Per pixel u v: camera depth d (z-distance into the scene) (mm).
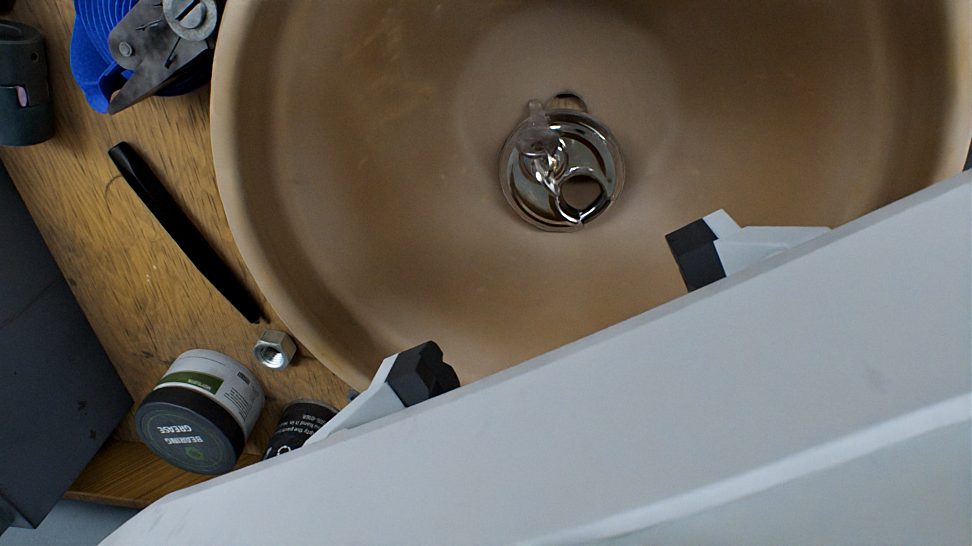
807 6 189
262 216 218
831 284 59
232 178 198
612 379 68
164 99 315
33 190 363
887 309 51
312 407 446
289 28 194
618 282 308
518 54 275
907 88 174
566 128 275
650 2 242
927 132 170
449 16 248
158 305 413
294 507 80
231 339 425
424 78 269
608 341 76
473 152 308
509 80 283
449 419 80
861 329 51
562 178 287
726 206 274
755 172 257
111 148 321
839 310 55
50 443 390
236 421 409
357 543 65
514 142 286
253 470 100
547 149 257
